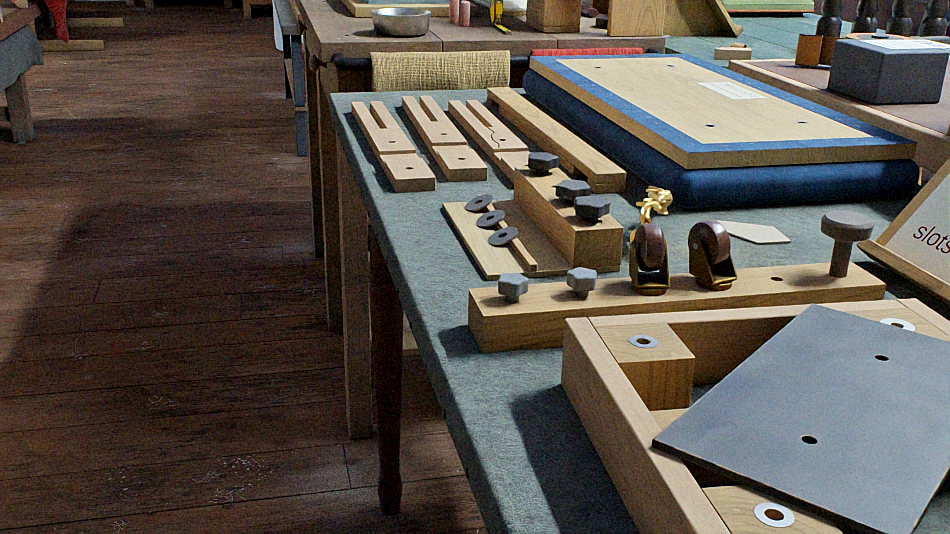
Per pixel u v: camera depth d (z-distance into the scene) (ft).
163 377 7.241
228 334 7.959
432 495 5.915
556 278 2.661
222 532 5.533
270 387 7.137
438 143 3.846
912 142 3.380
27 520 5.598
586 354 1.880
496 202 3.229
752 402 1.680
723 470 1.490
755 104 3.935
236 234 10.219
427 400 7.008
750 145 3.288
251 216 10.778
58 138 13.811
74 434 6.475
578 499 1.698
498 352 2.229
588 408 1.880
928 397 1.711
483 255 2.761
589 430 1.881
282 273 9.222
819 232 3.073
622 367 1.851
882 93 4.314
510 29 5.941
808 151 3.287
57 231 10.183
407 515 5.721
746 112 3.787
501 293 2.245
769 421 1.621
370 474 6.110
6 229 10.205
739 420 1.622
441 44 5.456
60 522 5.590
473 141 4.075
